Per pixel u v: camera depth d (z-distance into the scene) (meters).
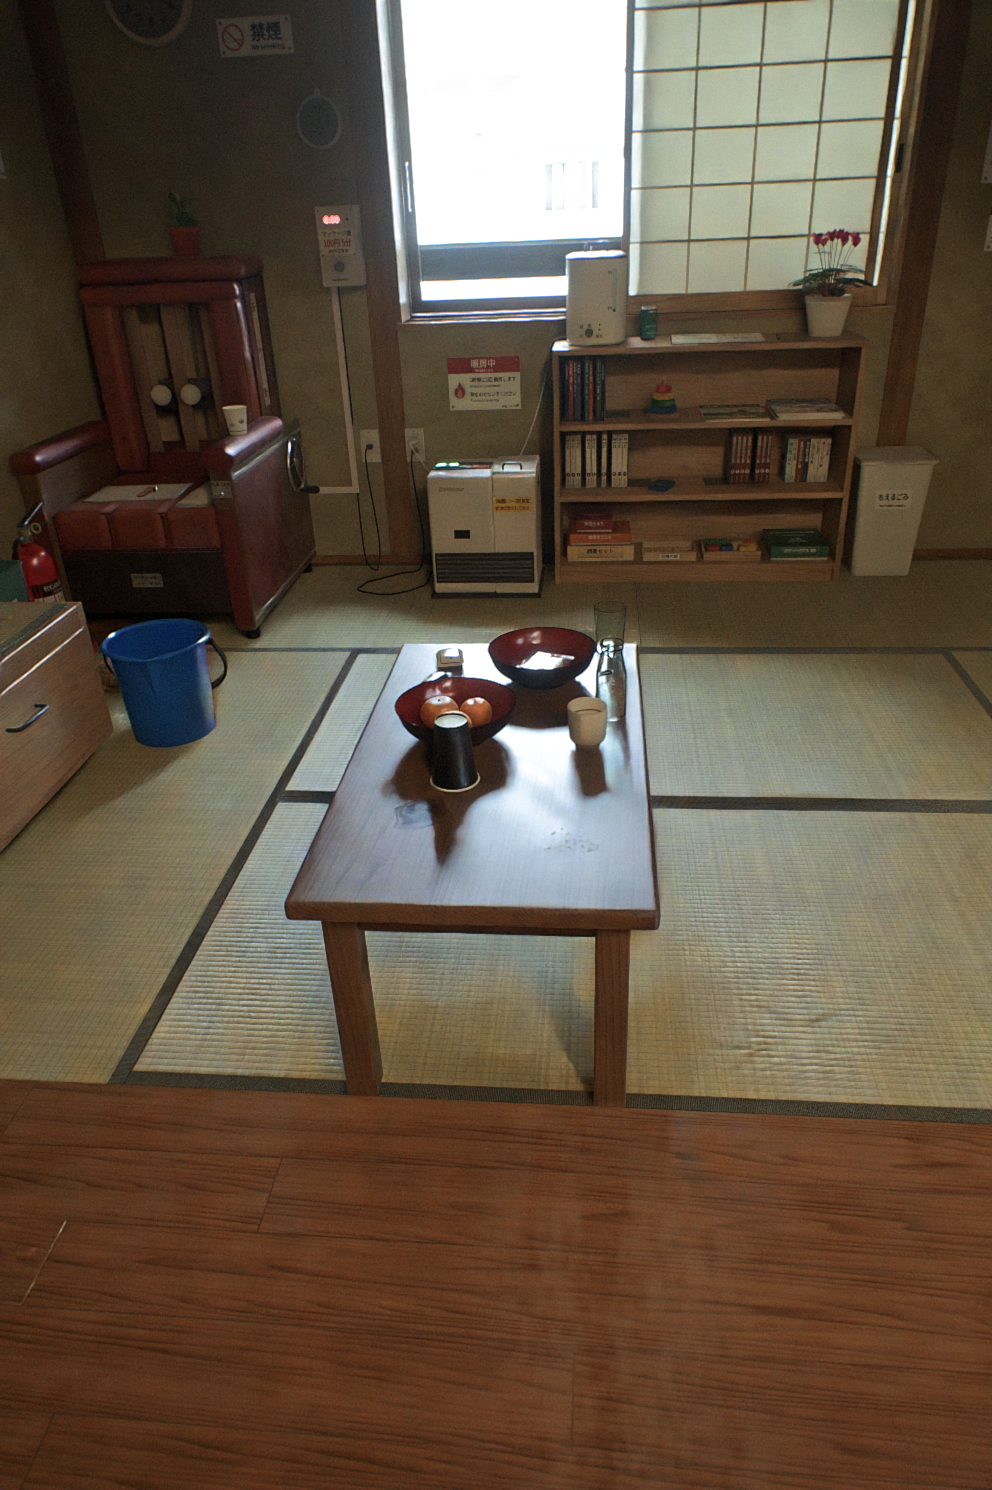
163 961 1.827
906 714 2.578
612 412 3.481
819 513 3.647
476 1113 1.489
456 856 1.389
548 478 3.686
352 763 1.639
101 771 2.481
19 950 1.872
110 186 3.353
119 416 3.384
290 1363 1.174
